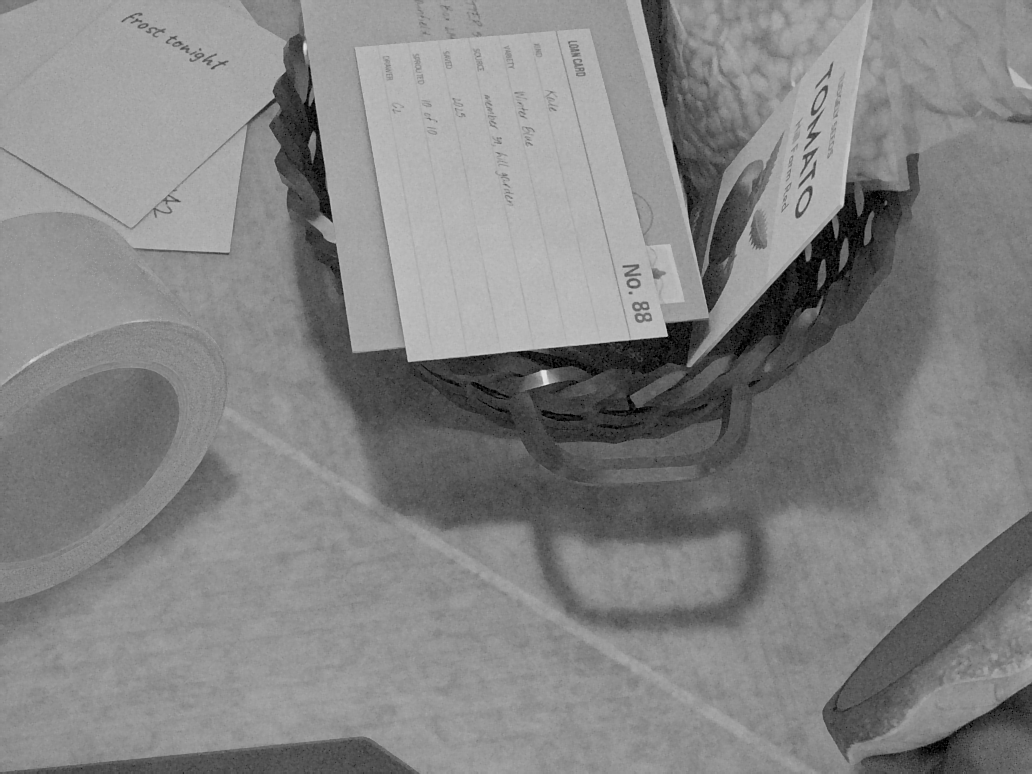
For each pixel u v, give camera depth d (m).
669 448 0.783
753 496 0.773
